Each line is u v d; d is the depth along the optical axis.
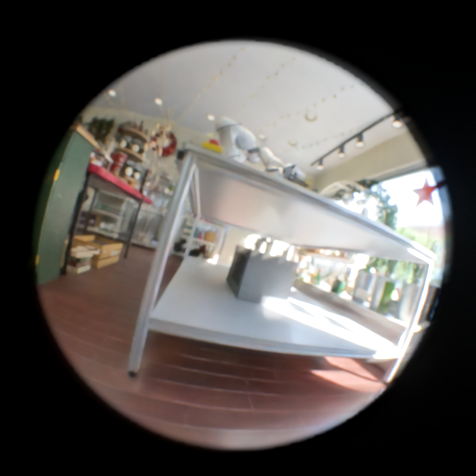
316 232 1.147
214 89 2.165
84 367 0.456
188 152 0.511
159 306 0.604
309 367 0.871
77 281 1.009
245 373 0.710
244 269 0.986
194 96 2.381
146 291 0.510
